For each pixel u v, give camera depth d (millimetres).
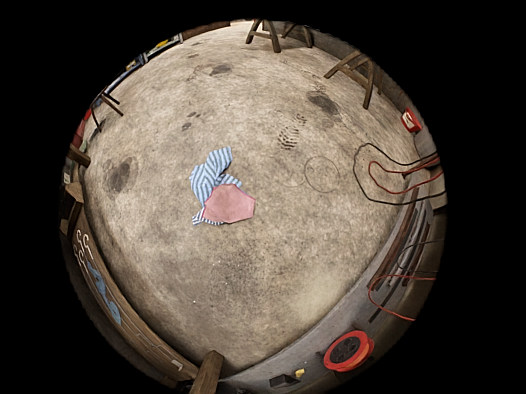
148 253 843
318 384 486
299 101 976
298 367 588
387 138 963
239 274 837
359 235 863
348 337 529
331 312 649
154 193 887
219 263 843
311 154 921
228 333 789
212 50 1102
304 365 589
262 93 982
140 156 919
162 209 875
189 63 1063
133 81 1075
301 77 1021
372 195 895
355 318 628
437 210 630
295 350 610
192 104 969
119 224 861
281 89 991
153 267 833
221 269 839
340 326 625
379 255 671
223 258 846
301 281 832
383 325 599
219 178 878
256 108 961
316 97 986
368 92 800
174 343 764
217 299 817
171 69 1058
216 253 849
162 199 882
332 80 1034
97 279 616
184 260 842
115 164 915
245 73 1017
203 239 857
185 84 1006
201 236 859
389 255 665
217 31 1277
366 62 778
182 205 879
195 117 952
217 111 957
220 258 846
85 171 917
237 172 902
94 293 597
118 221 863
